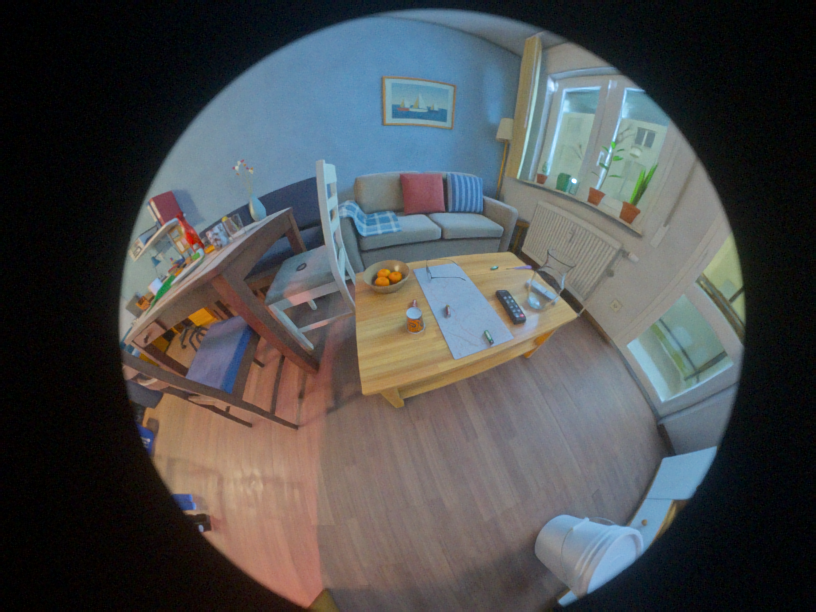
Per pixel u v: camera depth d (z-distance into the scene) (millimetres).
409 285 636
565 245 1083
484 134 1069
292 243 768
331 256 558
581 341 988
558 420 652
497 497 448
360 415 677
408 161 1184
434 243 1216
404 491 473
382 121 801
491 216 1369
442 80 557
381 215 1162
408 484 495
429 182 1116
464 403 742
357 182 1032
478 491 474
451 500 452
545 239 1262
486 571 202
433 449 601
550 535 244
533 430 636
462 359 442
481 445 610
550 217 1121
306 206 1069
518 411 706
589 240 858
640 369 702
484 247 1392
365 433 625
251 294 382
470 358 444
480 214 1518
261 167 646
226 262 254
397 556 264
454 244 1278
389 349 453
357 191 1087
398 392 624
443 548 300
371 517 378
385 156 1082
